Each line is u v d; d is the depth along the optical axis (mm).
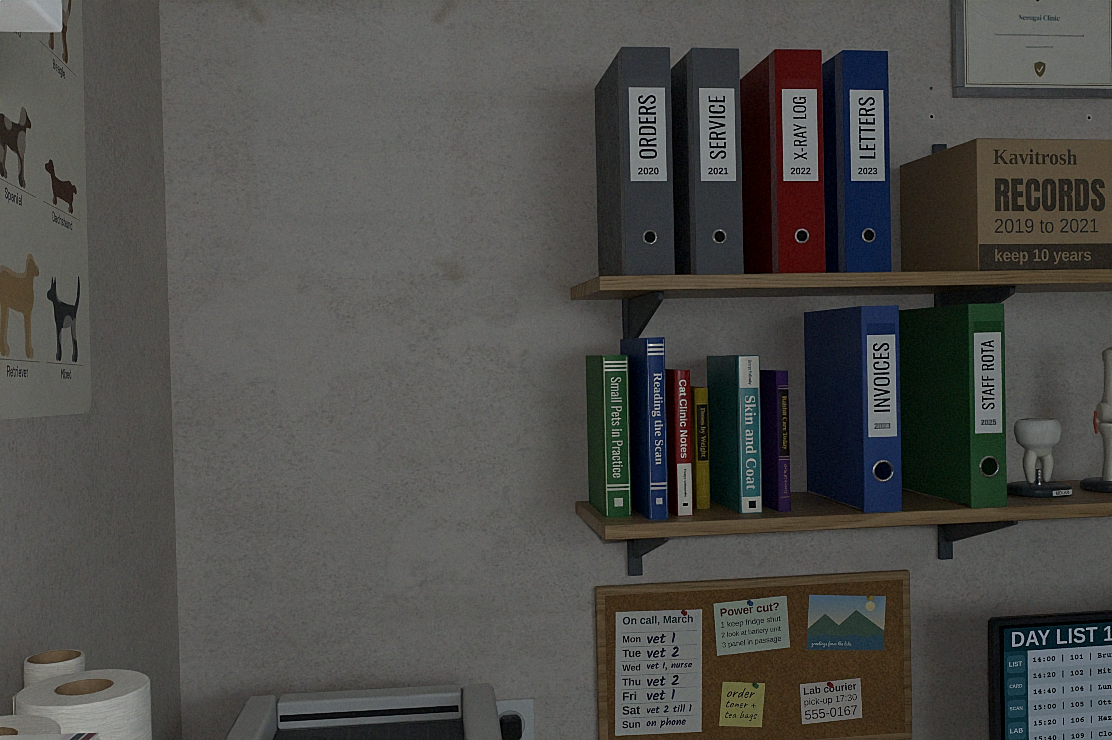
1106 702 1761
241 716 1576
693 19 1850
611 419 1641
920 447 1806
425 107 1791
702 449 1707
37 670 893
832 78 1652
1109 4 1944
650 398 1609
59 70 1199
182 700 1755
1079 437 1964
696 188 1587
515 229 1815
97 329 1328
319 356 1775
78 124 1266
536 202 1819
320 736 1610
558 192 1824
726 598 1861
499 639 1825
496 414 1817
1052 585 1962
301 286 1769
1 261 1009
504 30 1806
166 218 1737
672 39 1846
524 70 1812
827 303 1893
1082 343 1961
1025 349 1946
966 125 1922
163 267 1711
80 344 1251
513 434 1821
